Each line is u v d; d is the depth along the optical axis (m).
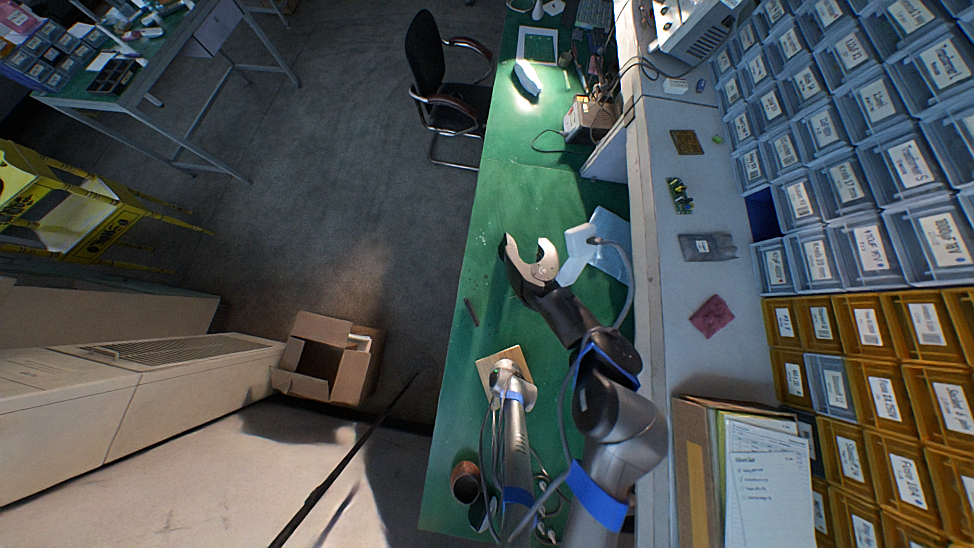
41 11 1.718
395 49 2.176
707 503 0.278
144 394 0.714
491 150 0.878
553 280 0.345
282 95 2.012
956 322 0.213
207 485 0.677
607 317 0.697
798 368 0.328
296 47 2.195
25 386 0.519
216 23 1.340
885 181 0.282
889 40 0.290
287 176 1.769
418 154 1.824
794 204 0.358
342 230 1.641
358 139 1.867
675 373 0.359
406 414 1.321
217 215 1.676
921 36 0.250
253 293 1.513
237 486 0.697
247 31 2.276
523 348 0.672
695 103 0.523
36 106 1.967
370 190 1.732
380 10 2.355
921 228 0.263
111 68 1.071
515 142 0.889
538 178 0.832
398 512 0.718
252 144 1.859
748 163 0.438
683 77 0.545
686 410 0.322
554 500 0.568
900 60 0.271
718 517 0.270
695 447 0.303
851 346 0.369
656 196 0.449
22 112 1.904
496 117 0.924
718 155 0.479
